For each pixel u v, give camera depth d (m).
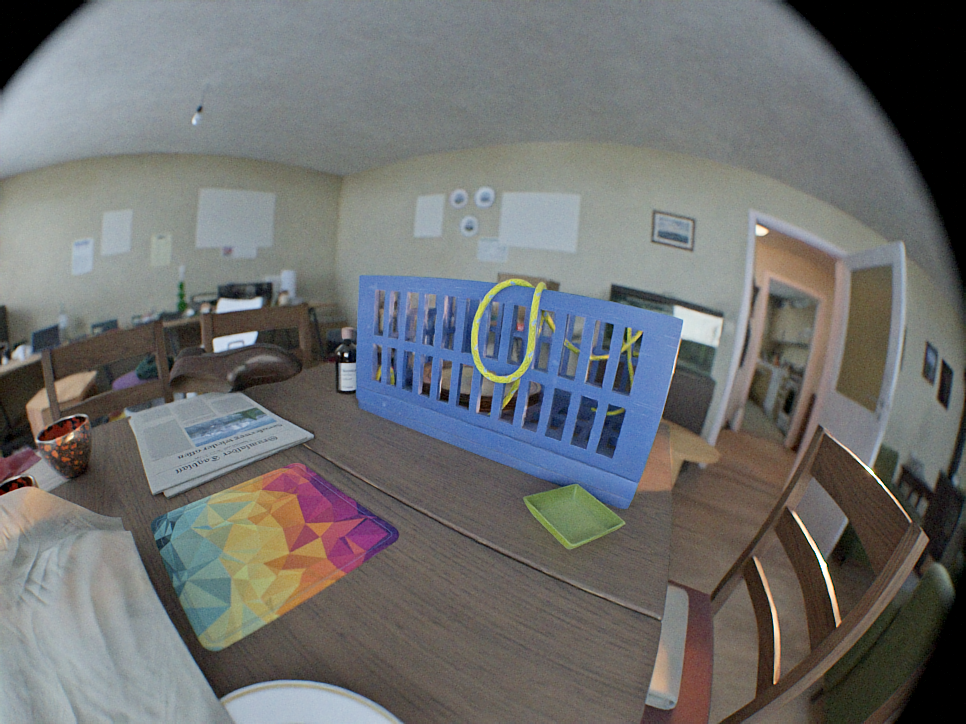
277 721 0.129
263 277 3.205
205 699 0.119
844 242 0.852
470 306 0.796
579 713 0.155
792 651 0.609
